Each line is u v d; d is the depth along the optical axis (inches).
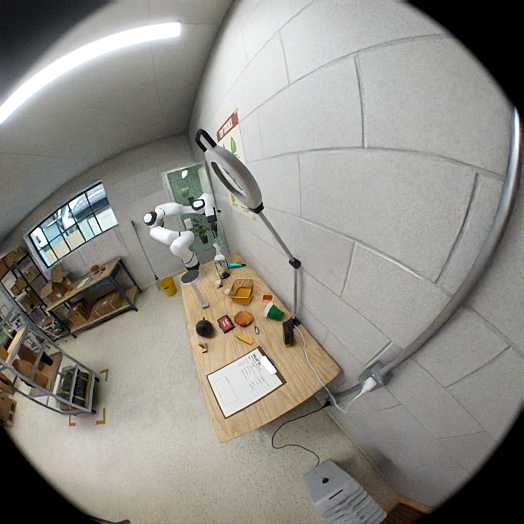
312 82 7.59
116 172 60.28
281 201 21.07
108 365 50.85
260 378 22.32
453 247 4.90
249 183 10.17
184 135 69.98
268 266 35.83
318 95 8.12
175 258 106.80
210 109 28.54
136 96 20.71
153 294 97.29
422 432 5.87
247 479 19.47
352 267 14.07
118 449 19.35
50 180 27.01
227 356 26.56
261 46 7.58
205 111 32.16
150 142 62.42
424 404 6.83
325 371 21.42
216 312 36.12
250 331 30.74
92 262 73.23
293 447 27.22
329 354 23.90
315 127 10.51
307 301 25.17
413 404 8.20
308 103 9.41
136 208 77.39
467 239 3.89
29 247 36.10
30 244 37.10
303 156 13.70
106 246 75.68
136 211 78.21
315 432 29.94
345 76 5.29
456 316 5.08
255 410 18.01
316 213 15.96
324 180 12.95
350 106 6.77
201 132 8.21
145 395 41.89
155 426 31.96
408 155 5.51
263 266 39.02
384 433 12.31
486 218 2.44
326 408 34.01
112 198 65.95
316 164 12.82
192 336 30.94
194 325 33.45
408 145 5.16
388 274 10.39
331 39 3.37
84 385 31.81
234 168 9.32
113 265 72.42
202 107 32.90
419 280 7.79
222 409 18.26
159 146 66.46
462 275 4.56
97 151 38.00
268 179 21.53
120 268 87.21
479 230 3.03
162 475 16.70
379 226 9.85
